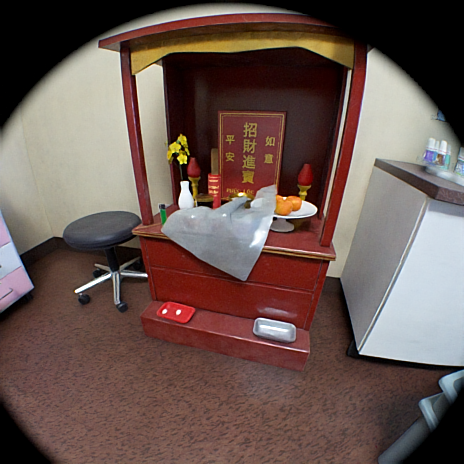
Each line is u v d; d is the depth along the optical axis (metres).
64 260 1.499
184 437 0.641
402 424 0.642
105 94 0.992
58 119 1.112
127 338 0.959
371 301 0.752
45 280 1.298
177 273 0.878
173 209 0.986
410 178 0.577
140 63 0.560
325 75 0.754
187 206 0.879
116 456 0.581
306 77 0.775
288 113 0.857
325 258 0.669
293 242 0.724
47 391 0.728
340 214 1.022
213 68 0.833
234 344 0.848
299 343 0.804
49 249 1.573
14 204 1.265
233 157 0.942
